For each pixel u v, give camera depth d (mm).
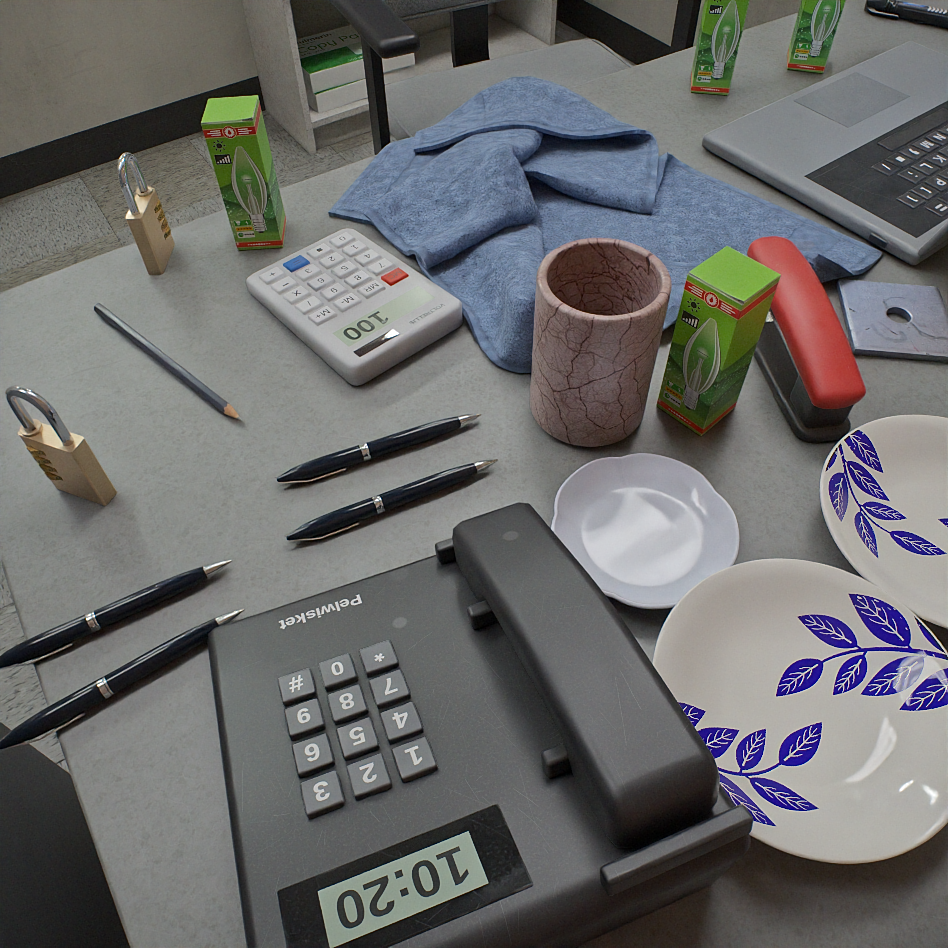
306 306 564
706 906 341
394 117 1310
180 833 364
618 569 439
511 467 494
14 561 458
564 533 449
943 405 519
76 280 618
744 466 490
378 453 494
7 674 1196
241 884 298
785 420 513
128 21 1898
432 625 391
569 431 490
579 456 498
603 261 468
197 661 418
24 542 466
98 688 398
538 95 724
